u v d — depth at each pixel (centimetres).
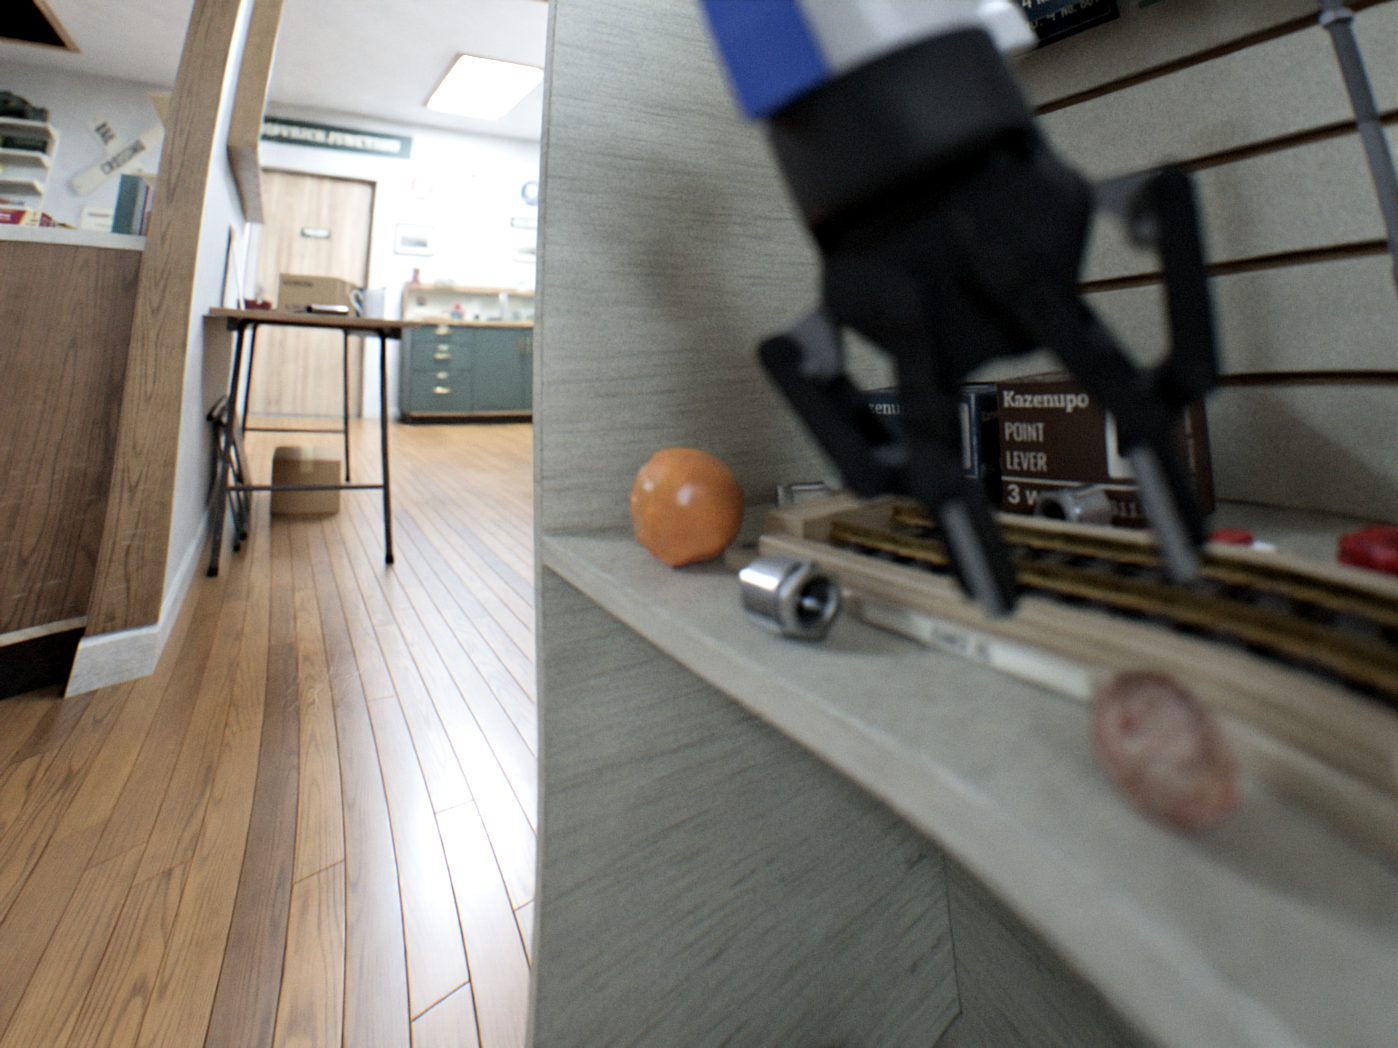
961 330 18.4
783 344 21.1
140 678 114.2
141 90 509.1
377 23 433.6
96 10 388.1
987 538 18.1
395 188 609.9
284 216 560.3
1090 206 17.2
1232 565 23.4
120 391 130.0
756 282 58.7
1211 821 14.0
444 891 71.8
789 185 20.1
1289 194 39.7
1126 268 49.0
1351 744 14.8
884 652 24.9
